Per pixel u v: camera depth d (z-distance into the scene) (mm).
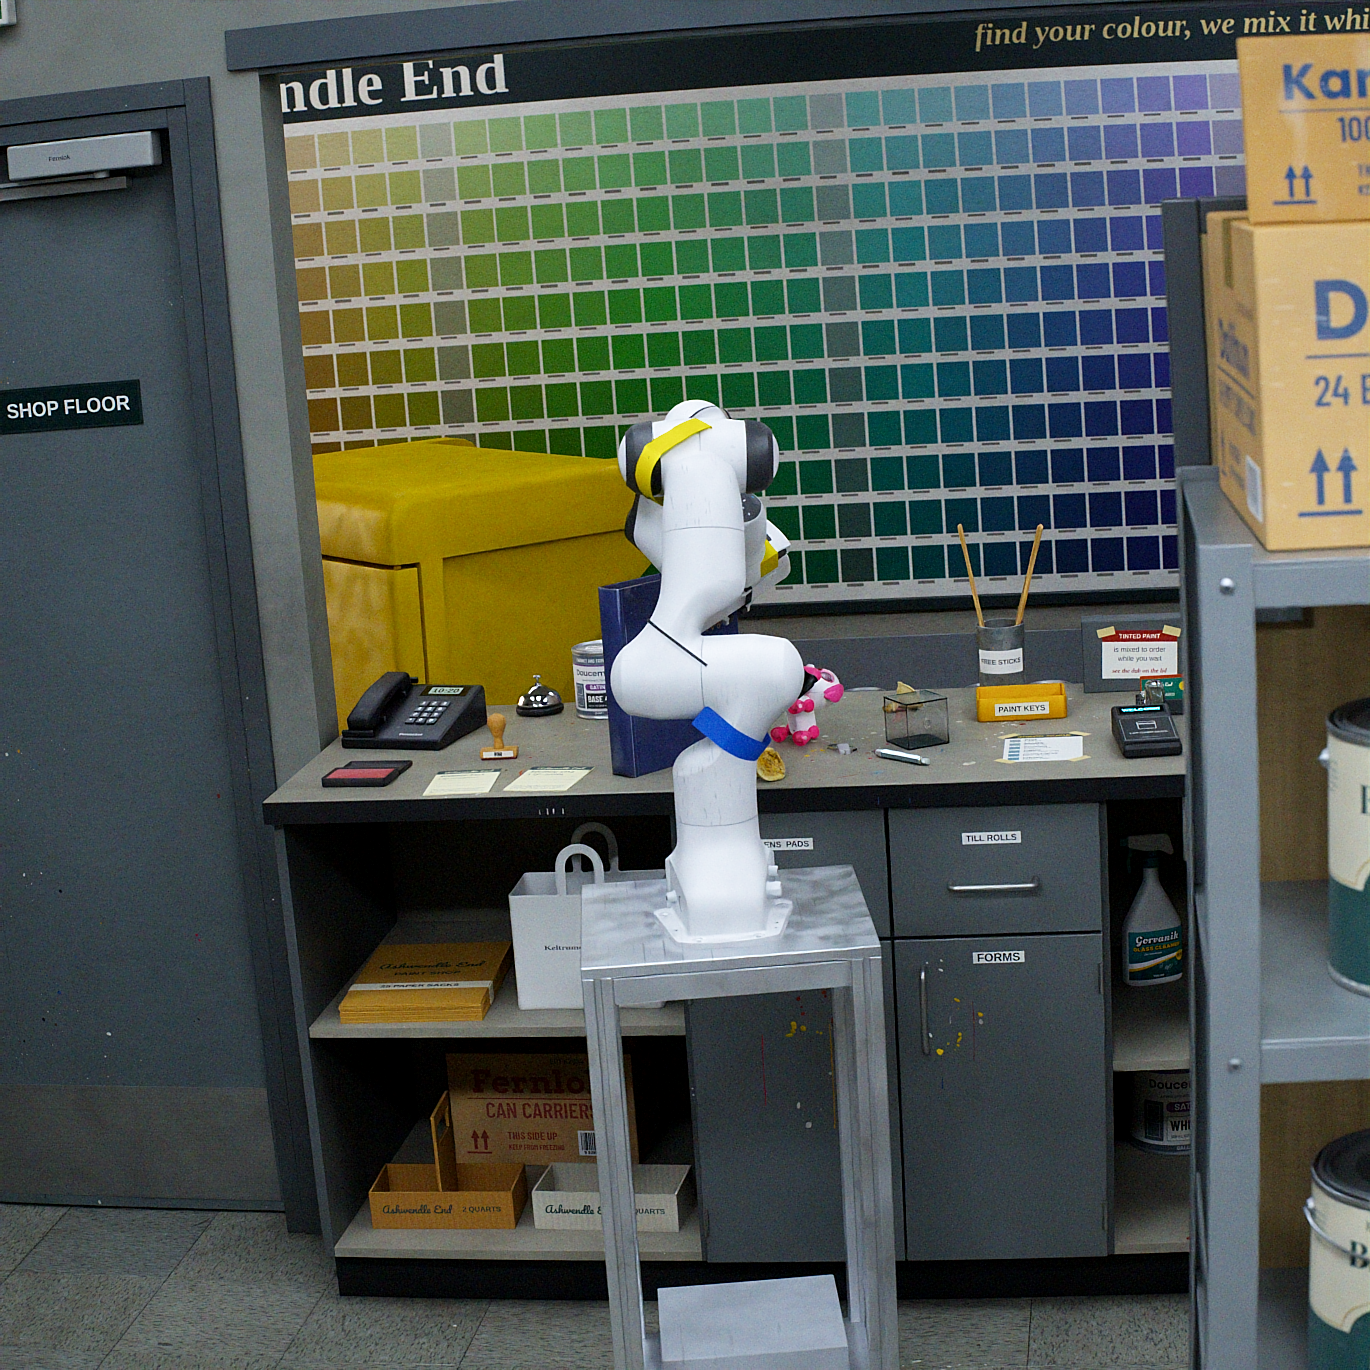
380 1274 4387
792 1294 3732
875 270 6108
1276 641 2096
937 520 6206
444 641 4864
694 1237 4277
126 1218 4801
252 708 4486
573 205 6200
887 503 6219
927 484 6193
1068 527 6155
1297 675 2099
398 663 4825
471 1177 4496
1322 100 1696
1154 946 4363
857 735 4298
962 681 6205
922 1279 4218
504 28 4168
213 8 4255
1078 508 6141
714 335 6207
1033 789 3931
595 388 6283
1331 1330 1903
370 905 4662
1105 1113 4033
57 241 4465
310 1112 4289
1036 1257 4102
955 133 6008
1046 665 6162
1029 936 3996
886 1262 3448
